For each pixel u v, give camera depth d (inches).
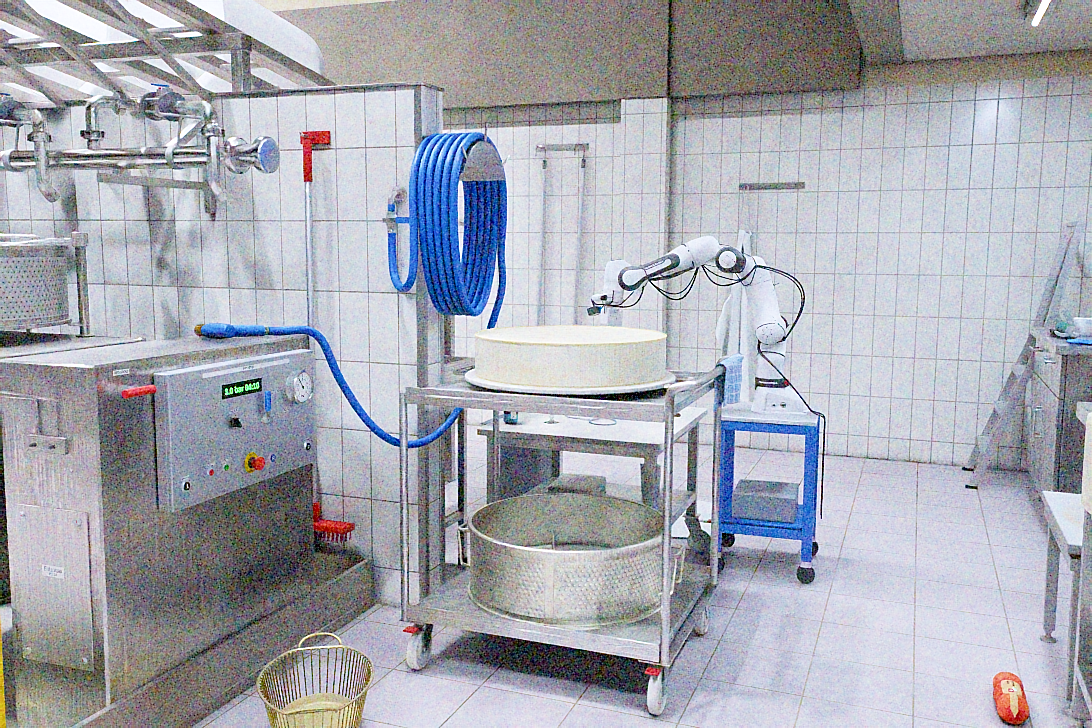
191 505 99.96
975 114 218.47
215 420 102.62
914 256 226.24
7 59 139.41
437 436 132.51
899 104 223.87
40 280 108.54
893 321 229.47
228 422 104.56
